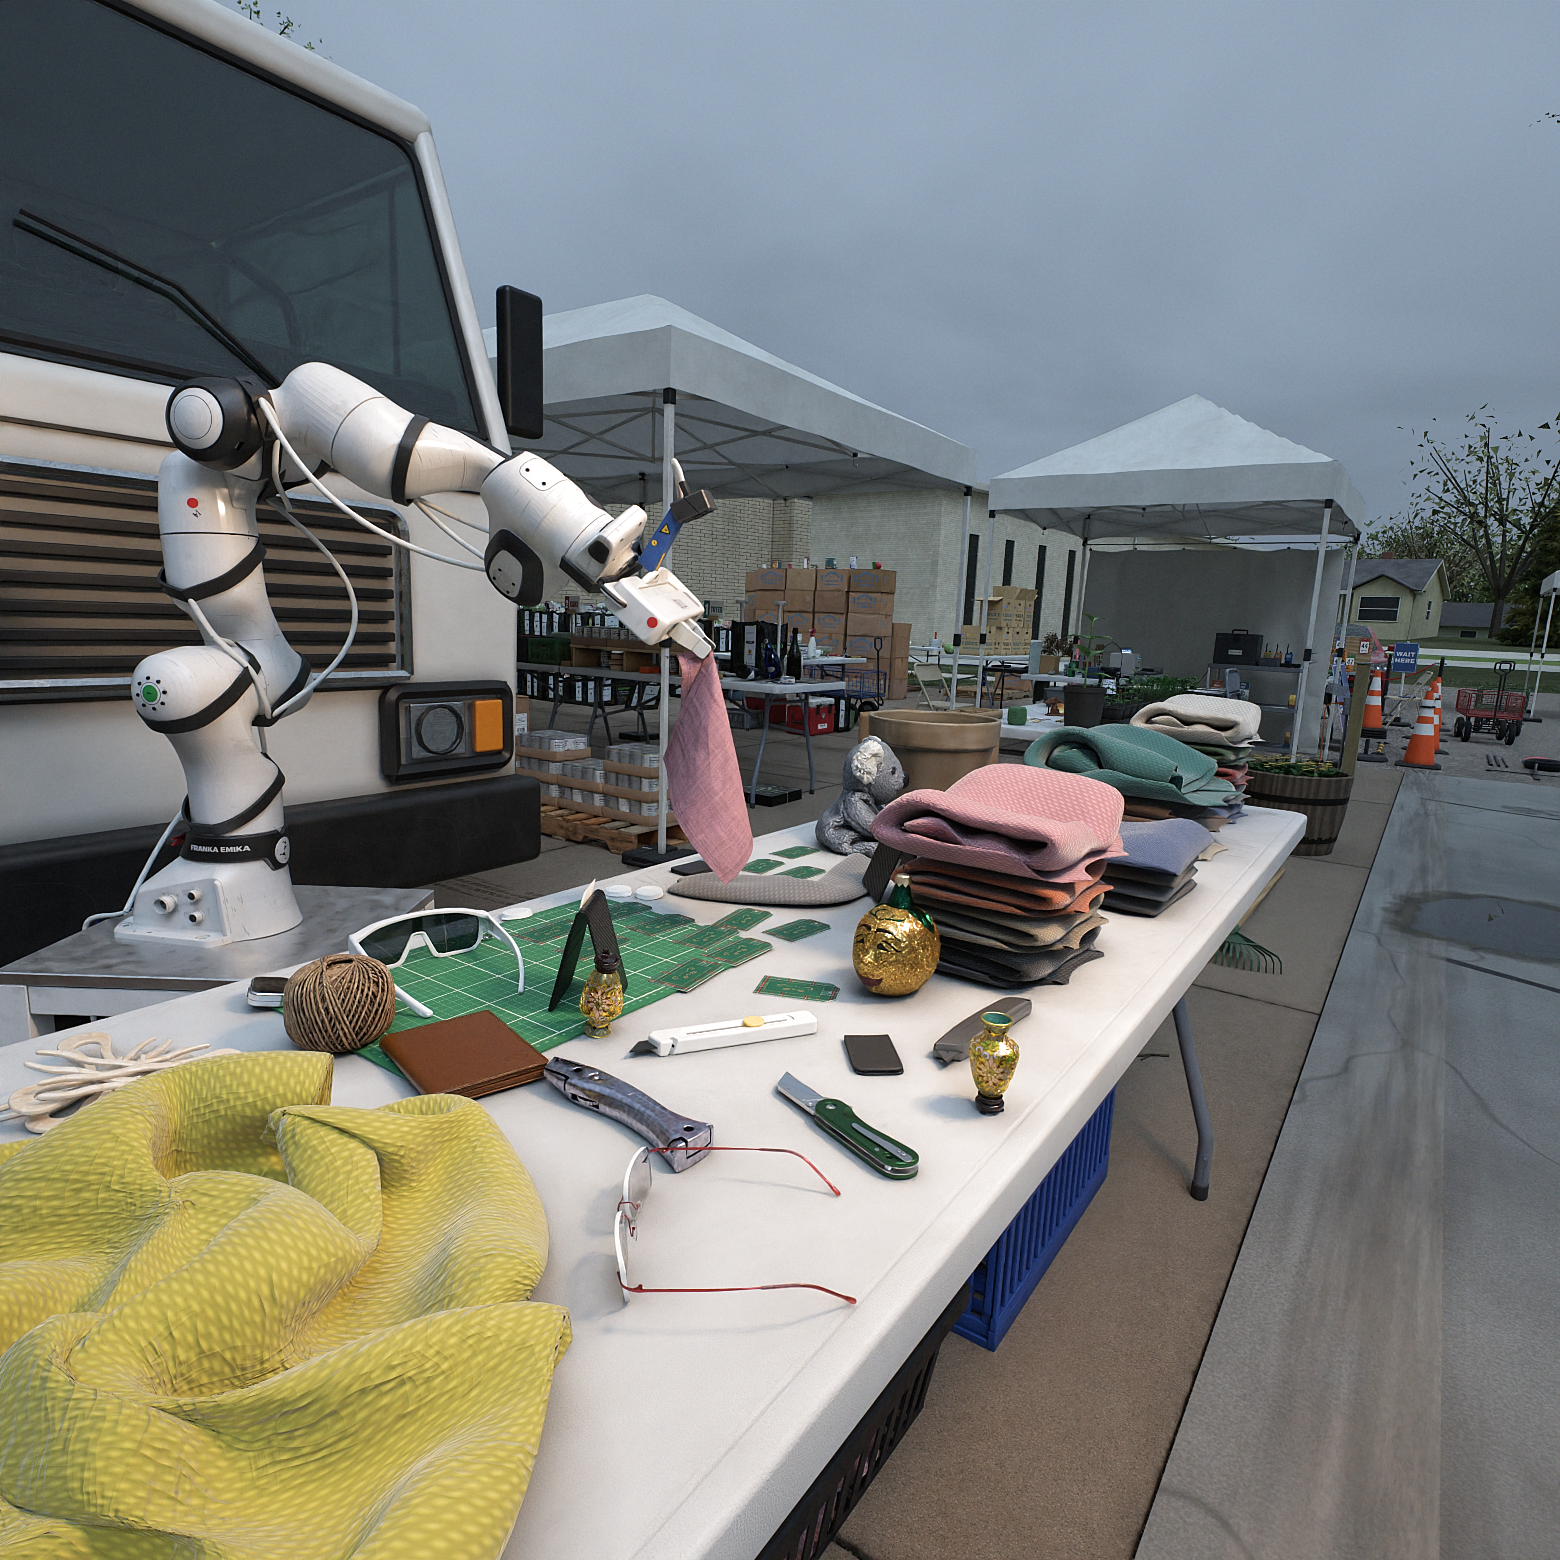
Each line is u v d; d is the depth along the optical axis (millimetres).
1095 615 9429
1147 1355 1477
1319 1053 2579
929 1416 1347
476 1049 787
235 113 2279
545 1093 753
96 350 1717
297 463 1072
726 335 5710
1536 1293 1656
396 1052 778
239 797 1229
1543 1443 1344
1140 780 1589
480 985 954
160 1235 492
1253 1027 2733
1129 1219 1817
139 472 1744
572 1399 463
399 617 2254
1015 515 7980
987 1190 648
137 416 1748
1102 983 1037
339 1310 503
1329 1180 1976
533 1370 428
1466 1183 1986
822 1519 1111
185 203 2819
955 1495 1226
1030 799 1152
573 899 1258
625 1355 492
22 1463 357
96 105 2269
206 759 1197
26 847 1688
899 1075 808
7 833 1698
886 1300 539
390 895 1464
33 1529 337
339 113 2253
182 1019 857
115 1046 801
